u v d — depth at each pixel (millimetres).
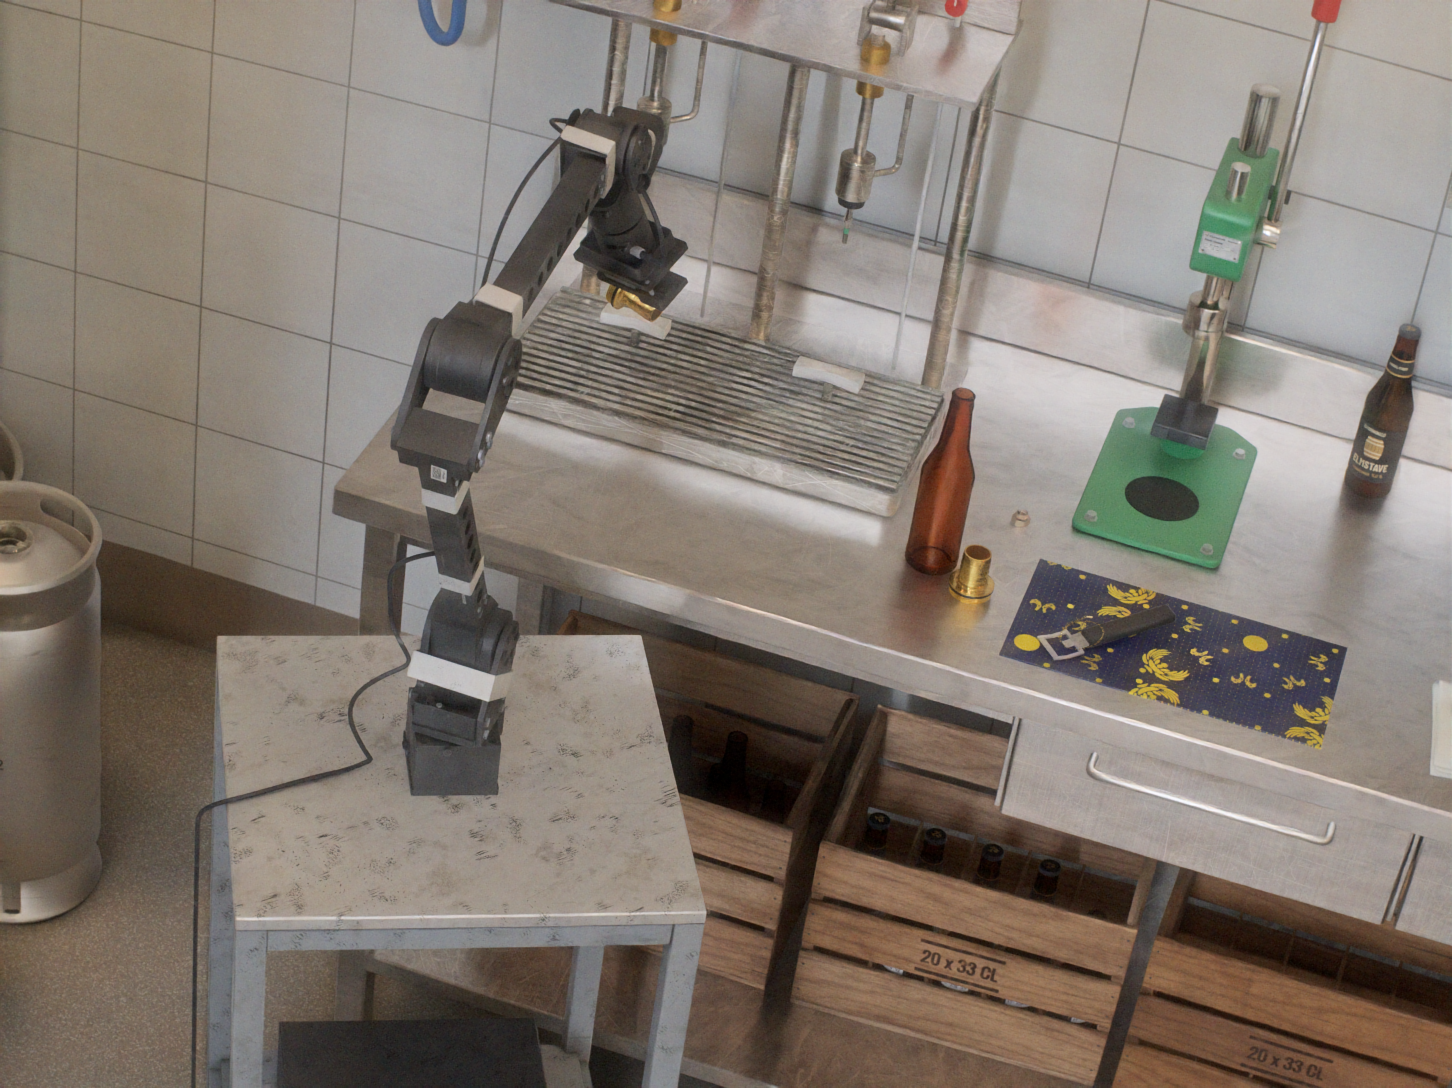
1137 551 3580
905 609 3435
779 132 3657
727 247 3972
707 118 3913
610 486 3558
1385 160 3647
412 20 3970
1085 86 3723
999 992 3839
